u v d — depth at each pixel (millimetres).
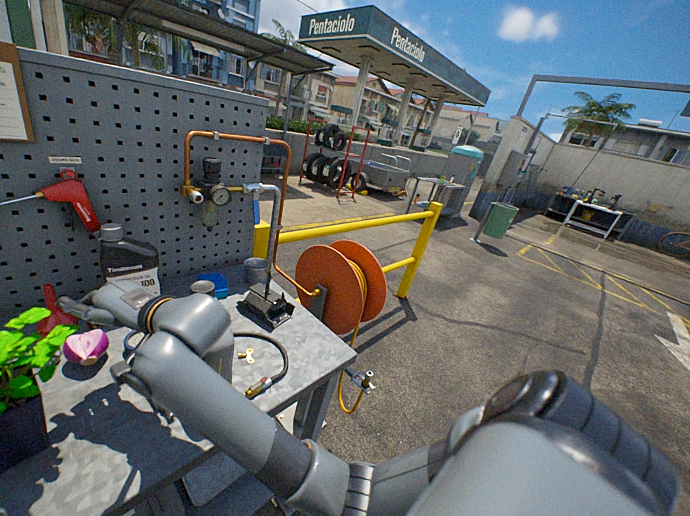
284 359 626
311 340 707
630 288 4027
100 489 370
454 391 1697
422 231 2303
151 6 3297
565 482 120
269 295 736
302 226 3762
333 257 909
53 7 1935
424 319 2332
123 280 444
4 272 563
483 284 3176
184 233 792
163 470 405
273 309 727
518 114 5430
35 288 627
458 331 2267
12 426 341
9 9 1799
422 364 1856
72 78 504
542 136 7104
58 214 582
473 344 2148
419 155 10645
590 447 160
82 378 505
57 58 477
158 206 712
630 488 143
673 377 2223
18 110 470
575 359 2207
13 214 547
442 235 4600
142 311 382
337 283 911
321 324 769
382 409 1497
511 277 3525
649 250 6990
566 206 8562
